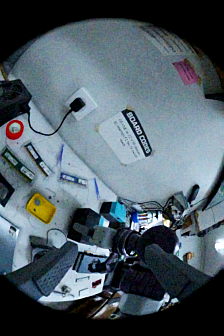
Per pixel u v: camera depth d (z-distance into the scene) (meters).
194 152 0.281
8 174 0.131
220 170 0.282
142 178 0.452
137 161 0.380
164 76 0.128
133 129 0.283
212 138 0.198
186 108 0.177
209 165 0.294
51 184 0.253
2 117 0.087
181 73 0.092
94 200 0.407
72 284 0.101
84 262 0.184
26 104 0.146
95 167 0.445
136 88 0.184
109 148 0.356
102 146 0.354
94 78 0.174
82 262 0.179
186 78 0.097
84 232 0.170
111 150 0.362
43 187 0.224
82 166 0.412
